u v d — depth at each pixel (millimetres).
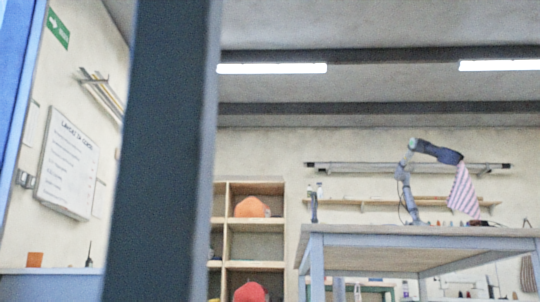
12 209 2585
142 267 199
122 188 211
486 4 3795
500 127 6154
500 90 5201
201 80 227
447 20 3999
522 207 5790
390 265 3070
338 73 4879
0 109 2568
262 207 5391
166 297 194
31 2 2791
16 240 2626
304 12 3912
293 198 5954
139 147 217
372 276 3454
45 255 2939
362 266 3192
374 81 5036
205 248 226
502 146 6056
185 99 224
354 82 5062
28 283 2436
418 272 3446
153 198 209
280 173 6073
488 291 5241
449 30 4136
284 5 3830
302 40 4305
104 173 3860
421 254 2485
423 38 4256
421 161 6039
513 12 3891
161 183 211
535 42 4303
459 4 3797
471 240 1881
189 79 228
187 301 194
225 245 5199
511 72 4822
